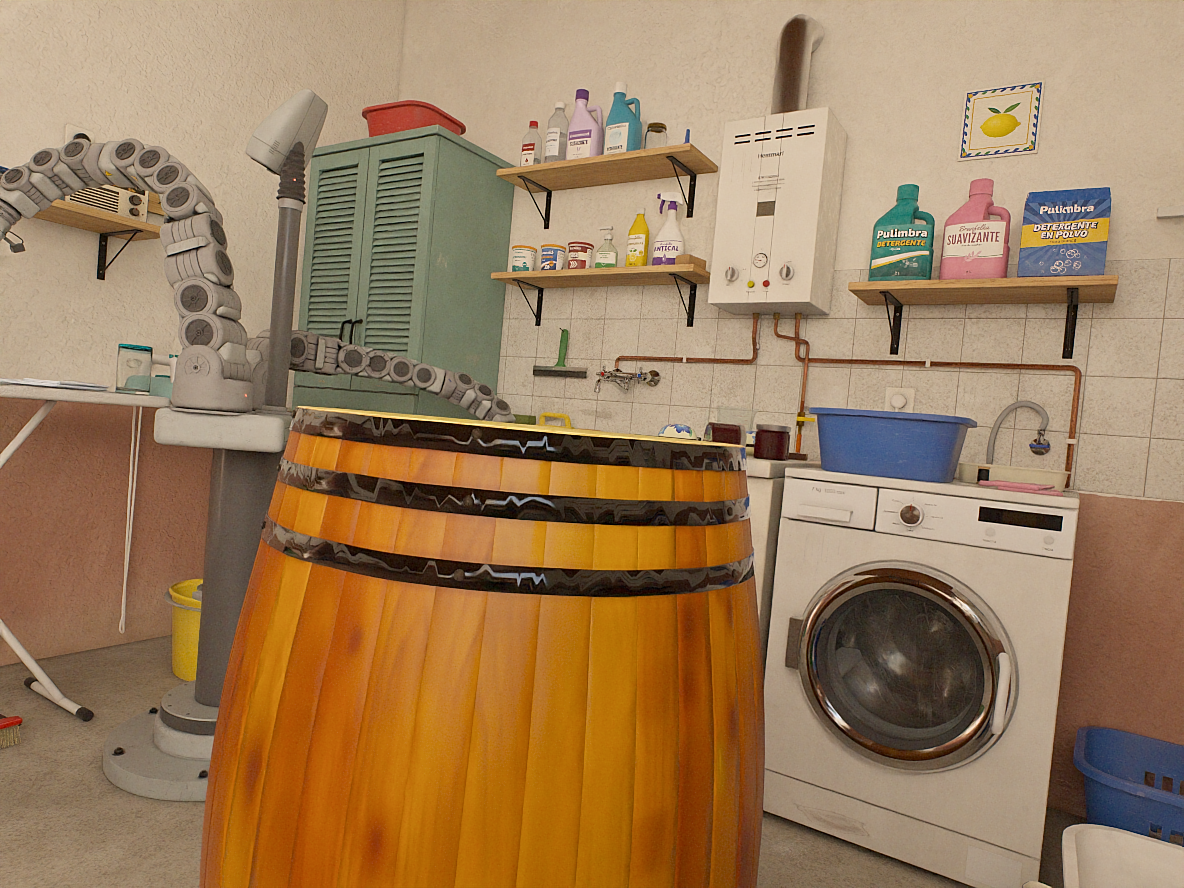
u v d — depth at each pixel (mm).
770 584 1911
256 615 720
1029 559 1548
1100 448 1987
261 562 748
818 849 1715
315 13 3062
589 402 2854
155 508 2708
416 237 2749
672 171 2623
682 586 682
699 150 2463
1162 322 1923
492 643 618
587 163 2619
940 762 1587
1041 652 1533
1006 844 1558
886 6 2306
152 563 2717
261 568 742
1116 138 1984
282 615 684
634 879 635
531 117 3036
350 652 635
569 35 2944
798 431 2386
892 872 1648
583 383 2871
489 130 3154
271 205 2978
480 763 605
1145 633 1926
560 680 623
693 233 2637
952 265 2042
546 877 608
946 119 2207
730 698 720
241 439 1649
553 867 609
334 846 616
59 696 2091
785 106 2301
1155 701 1912
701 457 716
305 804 630
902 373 2256
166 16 2588
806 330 2415
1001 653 1531
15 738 1866
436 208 2724
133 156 1743
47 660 2437
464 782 604
